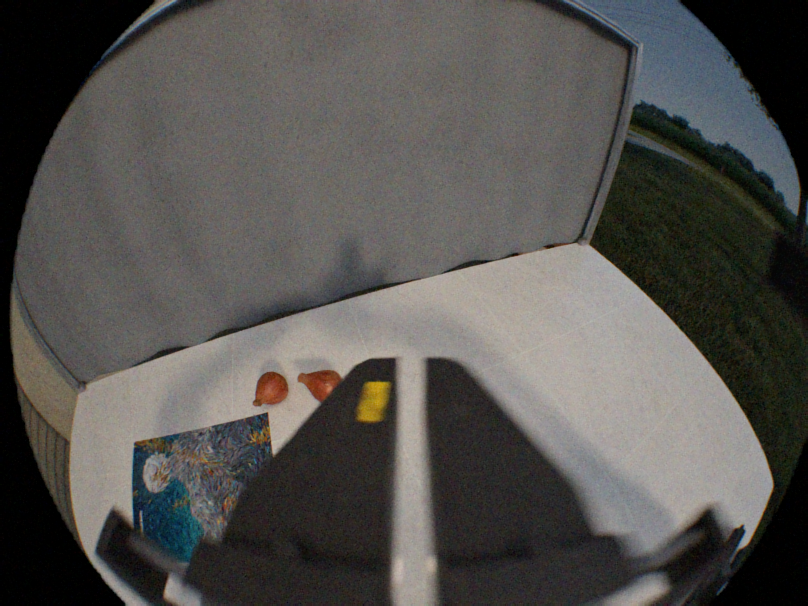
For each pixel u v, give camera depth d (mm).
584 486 306
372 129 358
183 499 266
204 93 221
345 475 55
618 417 373
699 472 278
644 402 386
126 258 293
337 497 50
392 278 574
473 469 57
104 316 318
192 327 432
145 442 310
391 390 83
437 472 57
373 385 85
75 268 234
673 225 2738
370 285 569
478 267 625
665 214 2961
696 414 354
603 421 371
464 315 523
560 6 255
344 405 77
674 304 1618
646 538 234
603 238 2226
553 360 454
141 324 384
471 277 600
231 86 233
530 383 424
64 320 256
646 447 331
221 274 404
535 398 405
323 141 342
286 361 446
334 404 77
